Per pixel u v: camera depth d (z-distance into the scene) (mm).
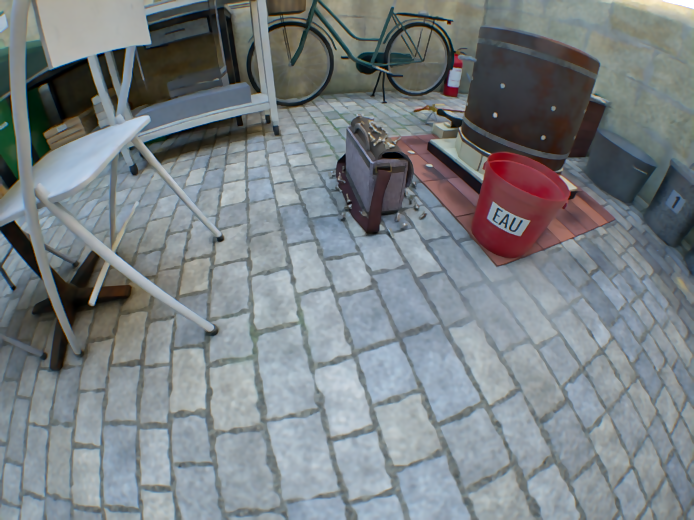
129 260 781
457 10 1843
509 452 374
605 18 838
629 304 575
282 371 536
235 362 550
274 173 1152
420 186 1053
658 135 837
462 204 953
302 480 373
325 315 640
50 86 1245
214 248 821
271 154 1300
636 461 244
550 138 755
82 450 336
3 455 224
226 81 1671
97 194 1141
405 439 424
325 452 414
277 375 529
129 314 628
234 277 728
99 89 872
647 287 607
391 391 500
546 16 1296
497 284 690
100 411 419
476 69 856
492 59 739
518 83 700
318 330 609
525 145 814
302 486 364
